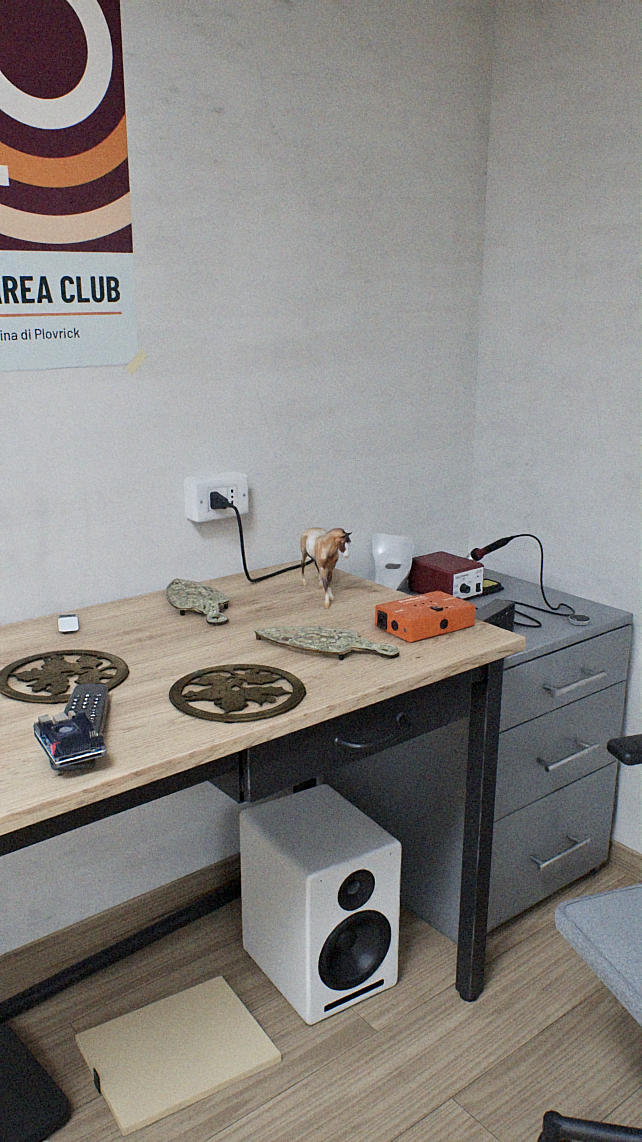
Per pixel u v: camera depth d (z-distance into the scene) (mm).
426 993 1878
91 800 1164
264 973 1931
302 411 2037
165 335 1793
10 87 1521
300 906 1727
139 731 1297
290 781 1392
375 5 1915
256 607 1788
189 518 1903
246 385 1932
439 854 2006
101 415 1750
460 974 1850
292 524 2091
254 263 1878
